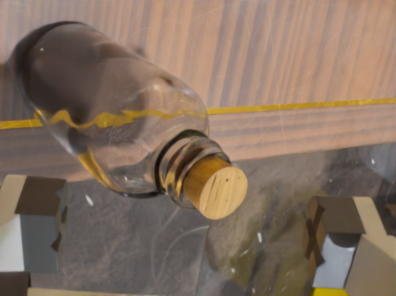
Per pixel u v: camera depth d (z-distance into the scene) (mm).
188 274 1479
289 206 1589
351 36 323
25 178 151
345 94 339
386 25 335
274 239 1610
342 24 315
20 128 238
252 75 294
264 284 1666
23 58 227
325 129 341
